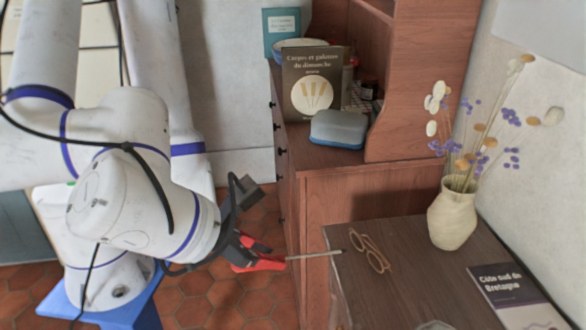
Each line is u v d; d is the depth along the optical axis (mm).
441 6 863
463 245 875
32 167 487
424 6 858
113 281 843
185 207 485
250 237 667
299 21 1817
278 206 2280
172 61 808
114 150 471
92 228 412
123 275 855
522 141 798
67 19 625
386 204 1161
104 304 846
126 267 859
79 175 514
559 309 738
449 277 798
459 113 1029
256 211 2246
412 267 823
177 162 787
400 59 918
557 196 718
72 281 840
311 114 1274
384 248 872
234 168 2398
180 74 825
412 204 1174
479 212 977
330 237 907
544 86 725
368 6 1058
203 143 850
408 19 869
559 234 722
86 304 852
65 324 1637
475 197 989
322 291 1340
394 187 1129
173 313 1671
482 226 927
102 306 847
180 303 1714
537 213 774
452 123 1036
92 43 1341
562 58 486
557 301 742
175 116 807
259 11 1932
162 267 522
